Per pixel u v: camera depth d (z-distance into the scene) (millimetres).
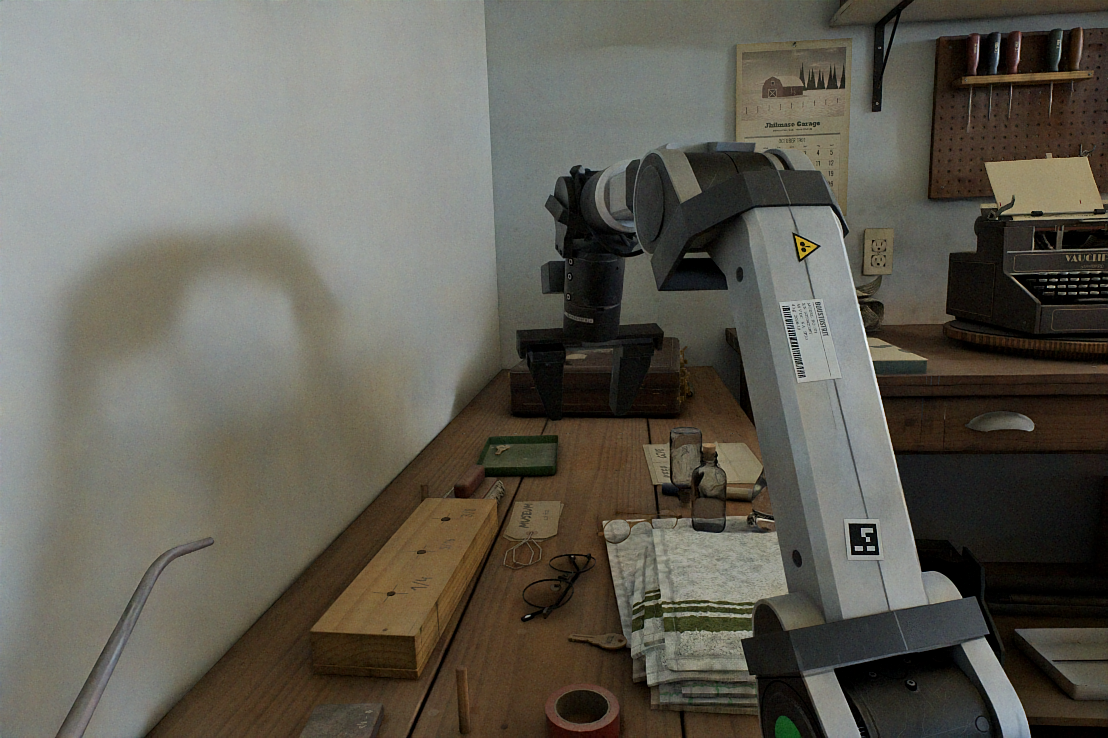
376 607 596
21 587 407
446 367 1374
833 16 1691
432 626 593
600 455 1128
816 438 316
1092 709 1316
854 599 300
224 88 623
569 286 678
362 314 942
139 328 510
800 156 408
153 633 519
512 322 1937
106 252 478
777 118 1770
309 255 787
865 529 309
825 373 325
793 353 325
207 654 585
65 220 443
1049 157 1565
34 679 415
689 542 671
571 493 961
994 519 1903
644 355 721
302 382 765
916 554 314
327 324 831
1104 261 1349
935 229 1788
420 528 761
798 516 316
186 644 558
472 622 639
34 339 419
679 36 1767
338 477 856
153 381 524
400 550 707
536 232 1887
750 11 1740
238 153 644
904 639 295
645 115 1808
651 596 590
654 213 404
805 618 302
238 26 647
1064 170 1550
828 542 305
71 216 448
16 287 407
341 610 593
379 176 1014
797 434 317
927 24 1707
